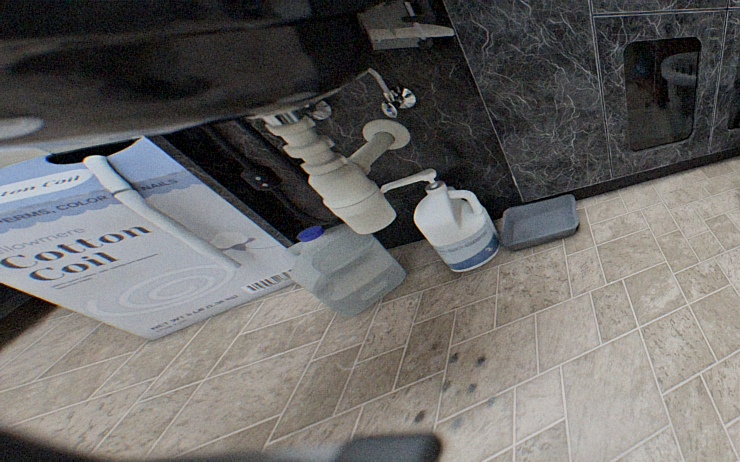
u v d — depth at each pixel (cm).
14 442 7.3
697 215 105.7
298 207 73.9
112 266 60.0
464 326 72.2
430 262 87.8
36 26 20.1
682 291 80.6
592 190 112.2
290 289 80.0
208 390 60.8
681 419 57.7
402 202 84.4
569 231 94.2
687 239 96.3
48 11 20.2
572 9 71.0
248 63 29.6
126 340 68.7
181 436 54.8
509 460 52.6
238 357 66.0
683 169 128.2
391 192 81.6
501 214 102.6
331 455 11.8
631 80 120.4
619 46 81.0
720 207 109.4
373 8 40.1
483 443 54.5
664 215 105.6
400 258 88.9
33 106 23.4
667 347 68.6
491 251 87.6
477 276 83.9
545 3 67.9
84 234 56.2
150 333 67.8
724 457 53.2
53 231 53.9
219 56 27.8
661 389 61.7
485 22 65.0
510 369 64.5
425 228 72.7
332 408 58.5
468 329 71.6
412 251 91.1
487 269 85.9
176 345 67.9
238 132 61.7
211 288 71.1
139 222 59.7
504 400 59.9
